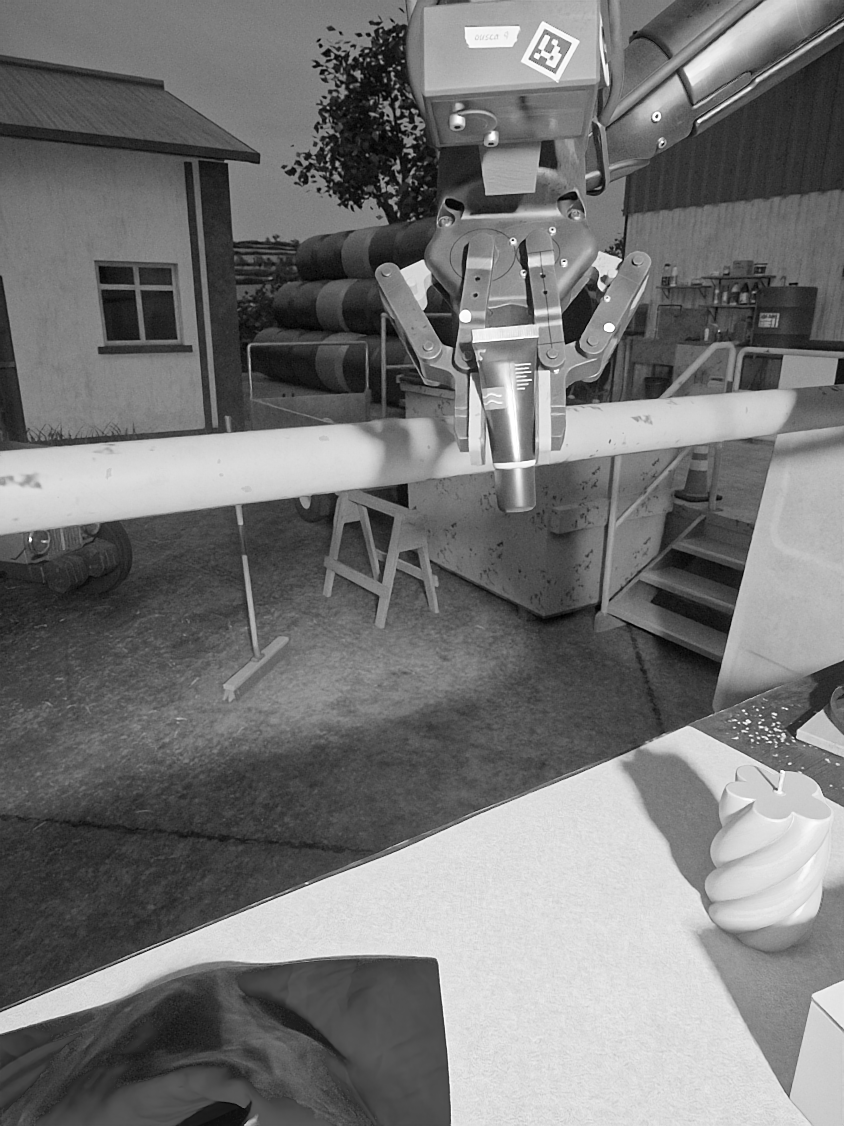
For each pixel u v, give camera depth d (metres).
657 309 9.102
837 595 2.175
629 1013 0.458
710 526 4.743
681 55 0.479
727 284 8.305
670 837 0.610
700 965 0.492
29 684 3.824
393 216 25.064
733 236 8.152
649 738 3.403
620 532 4.635
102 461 0.447
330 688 3.816
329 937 0.510
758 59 0.509
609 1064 0.426
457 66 0.284
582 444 0.645
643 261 0.351
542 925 0.522
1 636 4.368
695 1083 0.416
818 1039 0.385
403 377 5.136
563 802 0.652
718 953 0.501
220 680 3.885
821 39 0.515
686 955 0.499
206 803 2.929
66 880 2.533
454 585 5.237
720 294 8.396
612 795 0.662
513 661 4.126
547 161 0.350
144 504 0.463
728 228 8.186
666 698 3.753
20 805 2.907
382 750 3.290
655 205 8.875
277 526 6.580
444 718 3.550
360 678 3.921
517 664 4.092
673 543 4.645
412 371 13.320
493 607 4.862
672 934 0.516
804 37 0.507
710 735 0.762
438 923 0.522
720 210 8.230
